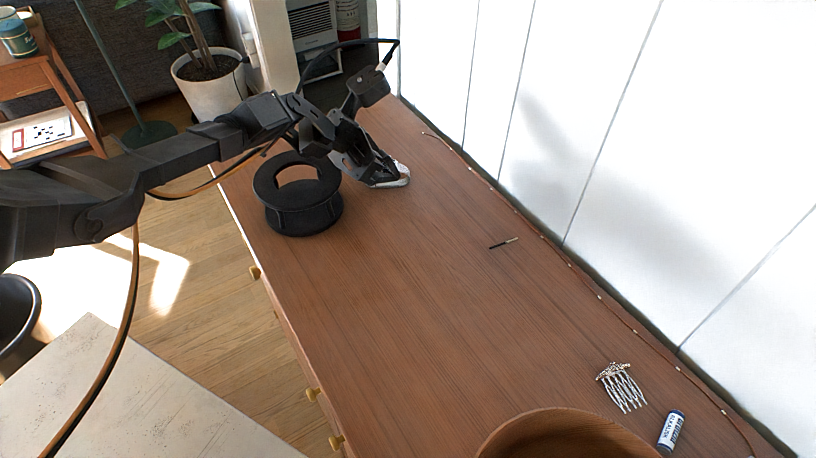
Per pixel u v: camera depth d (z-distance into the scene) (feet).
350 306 1.994
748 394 1.668
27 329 3.952
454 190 2.454
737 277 1.522
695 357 1.812
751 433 1.625
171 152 1.420
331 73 7.833
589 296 2.007
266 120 1.633
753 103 1.274
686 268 1.682
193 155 1.454
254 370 4.510
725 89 1.322
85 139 5.966
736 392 1.710
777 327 1.472
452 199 2.410
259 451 1.754
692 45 1.352
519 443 1.499
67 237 1.069
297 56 7.768
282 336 4.748
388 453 1.602
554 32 1.771
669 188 1.609
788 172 1.267
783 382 1.531
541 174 2.174
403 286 2.057
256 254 2.191
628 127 1.654
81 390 1.922
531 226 2.269
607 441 1.464
